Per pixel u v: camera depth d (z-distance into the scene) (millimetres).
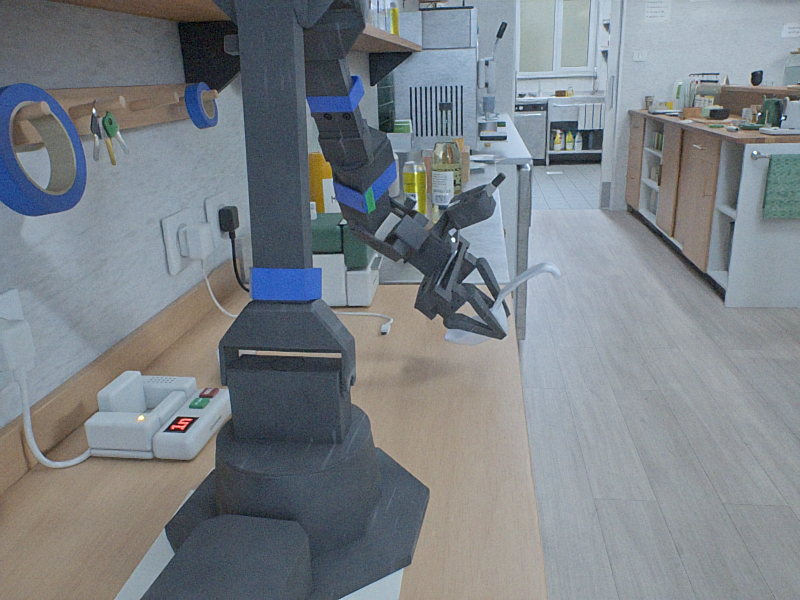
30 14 667
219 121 1146
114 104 692
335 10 534
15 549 537
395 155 1993
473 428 698
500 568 500
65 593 489
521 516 558
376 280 1135
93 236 778
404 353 891
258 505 488
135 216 871
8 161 540
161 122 903
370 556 500
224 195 1141
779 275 3540
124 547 536
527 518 555
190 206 1035
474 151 3124
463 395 770
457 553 517
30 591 492
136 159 873
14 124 620
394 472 604
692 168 4146
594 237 5209
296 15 456
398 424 711
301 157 476
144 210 894
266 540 452
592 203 6519
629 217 5862
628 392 2711
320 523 495
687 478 2135
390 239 764
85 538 548
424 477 616
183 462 652
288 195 479
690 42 5646
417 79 2864
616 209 6162
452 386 793
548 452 2304
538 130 8974
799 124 3394
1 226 629
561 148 9249
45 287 693
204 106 966
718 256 3877
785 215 3367
